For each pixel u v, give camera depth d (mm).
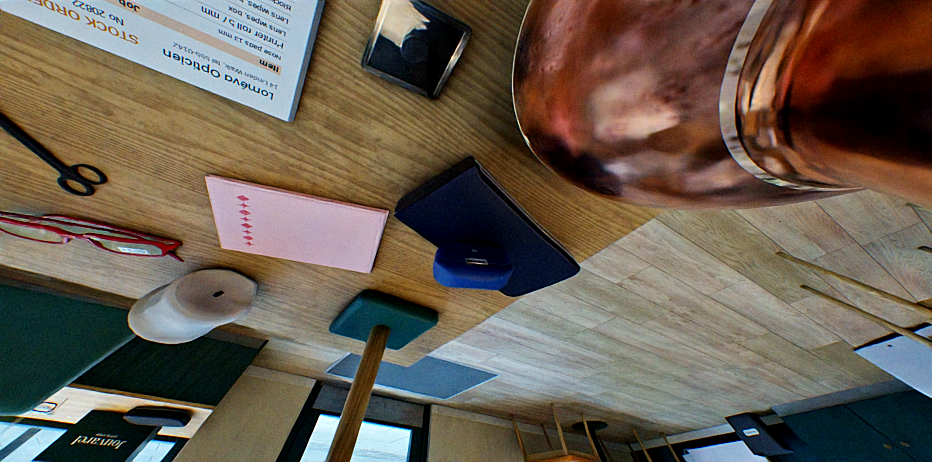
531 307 1465
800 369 1921
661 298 1409
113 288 303
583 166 104
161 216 239
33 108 181
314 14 144
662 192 95
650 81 67
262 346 1654
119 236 254
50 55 162
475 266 178
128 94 176
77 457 1154
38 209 234
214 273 265
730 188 81
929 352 1484
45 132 192
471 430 2374
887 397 1961
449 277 175
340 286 299
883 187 51
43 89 174
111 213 237
